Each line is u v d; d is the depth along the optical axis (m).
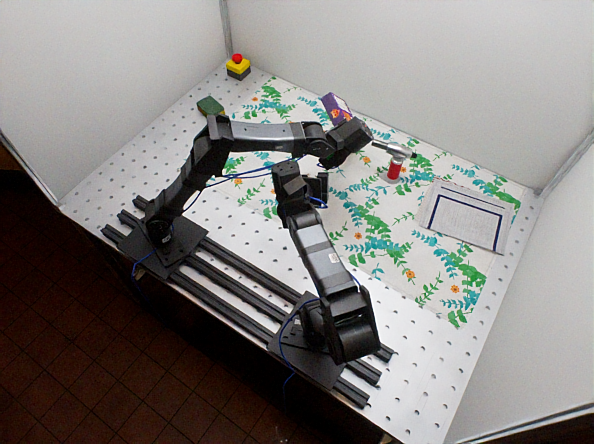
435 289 1.181
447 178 1.394
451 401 1.024
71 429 1.723
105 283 2.071
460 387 1.041
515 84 1.158
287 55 1.553
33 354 1.884
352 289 0.714
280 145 0.959
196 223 1.251
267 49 1.588
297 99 1.595
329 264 0.749
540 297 0.859
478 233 1.275
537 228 1.228
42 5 1.016
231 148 0.935
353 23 1.303
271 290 1.168
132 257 1.188
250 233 1.276
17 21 0.986
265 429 1.727
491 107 1.247
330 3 1.298
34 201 2.333
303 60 1.527
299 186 0.846
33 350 1.894
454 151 1.441
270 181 1.383
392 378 1.052
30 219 2.269
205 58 1.609
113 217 1.304
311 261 0.758
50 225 2.249
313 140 0.972
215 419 1.746
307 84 1.602
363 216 1.311
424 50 1.236
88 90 1.238
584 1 0.938
